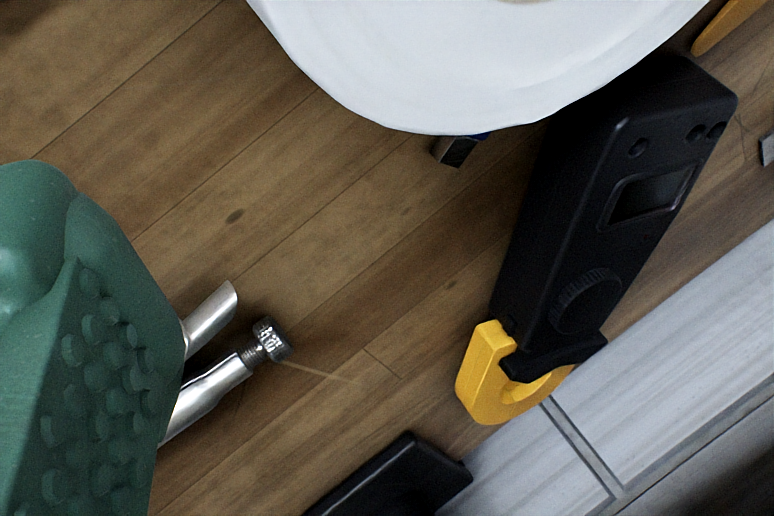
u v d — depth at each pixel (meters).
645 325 0.538
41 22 0.207
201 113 0.246
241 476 0.394
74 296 0.084
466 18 0.197
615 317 0.482
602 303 0.373
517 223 0.363
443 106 0.213
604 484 0.514
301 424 0.390
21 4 0.202
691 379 0.514
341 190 0.297
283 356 0.315
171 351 0.100
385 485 0.455
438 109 0.212
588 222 0.334
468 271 0.374
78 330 0.083
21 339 0.080
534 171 0.345
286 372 0.356
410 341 0.389
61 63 0.216
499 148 0.326
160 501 0.374
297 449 0.403
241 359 0.314
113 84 0.226
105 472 0.081
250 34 0.237
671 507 0.490
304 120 0.267
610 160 0.312
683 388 0.514
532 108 0.231
